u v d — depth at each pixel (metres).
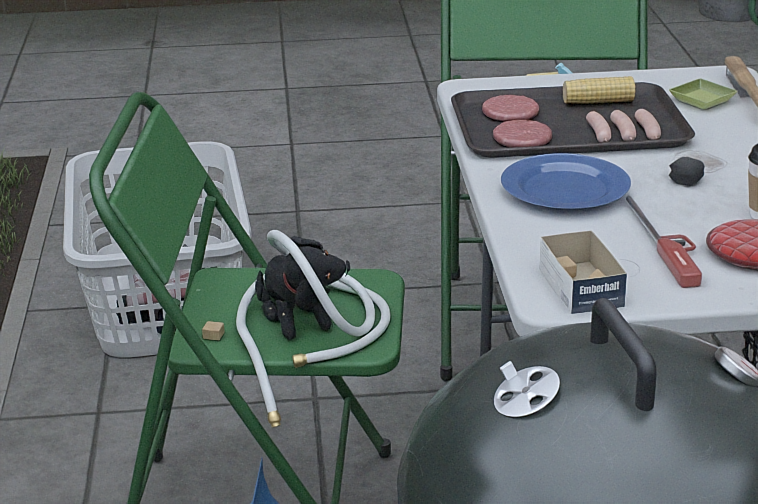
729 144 2.381
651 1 5.334
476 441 1.501
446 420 1.560
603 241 2.082
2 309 3.380
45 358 3.193
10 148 4.233
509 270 2.010
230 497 2.737
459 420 1.541
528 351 1.605
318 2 5.397
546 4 3.060
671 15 5.188
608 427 1.461
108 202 2.155
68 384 3.098
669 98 2.512
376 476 2.787
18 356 3.203
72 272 3.547
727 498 1.419
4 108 4.513
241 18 5.248
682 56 4.813
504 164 2.327
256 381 3.094
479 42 3.064
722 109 2.515
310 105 4.488
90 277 3.298
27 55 4.940
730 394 1.521
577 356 1.563
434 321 3.304
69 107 4.510
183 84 4.669
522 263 2.028
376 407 2.998
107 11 5.348
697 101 2.503
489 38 3.064
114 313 3.352
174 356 2.337
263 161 4.117
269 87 4.631
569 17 3.058
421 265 3.545
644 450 1.440
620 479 1.419
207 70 4.779
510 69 4.734
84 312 3.371
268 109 4.465
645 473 1.422
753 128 2.438
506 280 1.989
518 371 1.553
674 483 1.417
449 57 3.075
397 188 3.940
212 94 4.586
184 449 2.878
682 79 2.646
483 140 2.407
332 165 4.083
